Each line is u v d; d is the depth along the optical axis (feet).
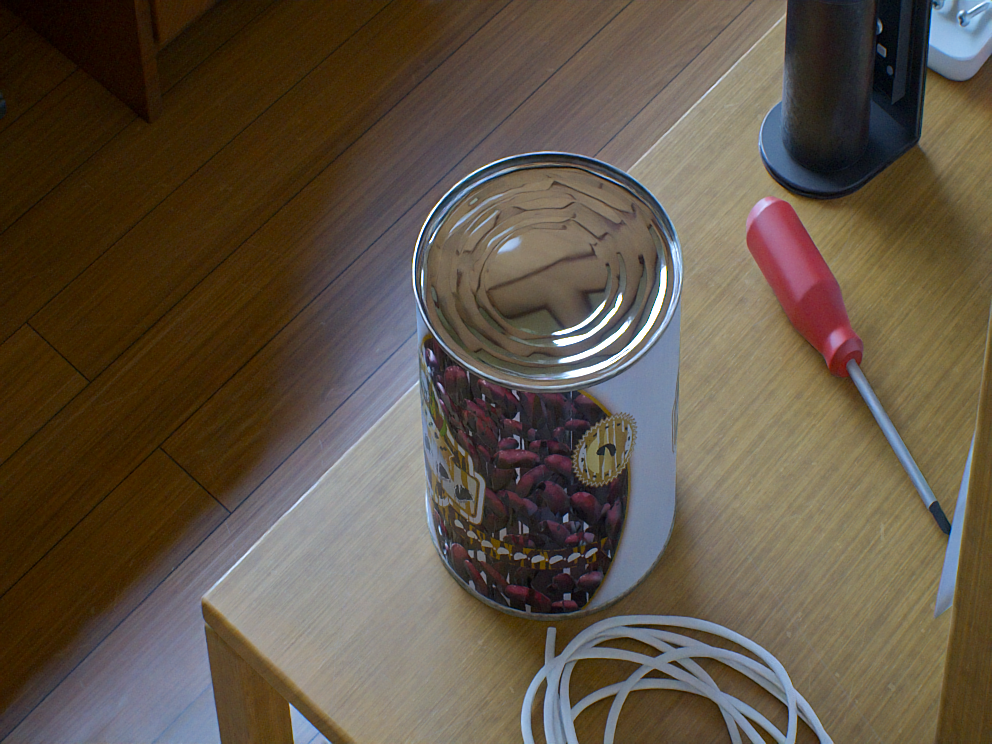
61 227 7.900
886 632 3.745
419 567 3.861
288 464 7.225
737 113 4.505
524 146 8.057
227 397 7.402
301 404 7.373
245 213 7.906
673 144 4.457
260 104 8.239
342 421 7.324
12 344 7.575
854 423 4.017
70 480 7.214
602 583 3.761
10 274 7.772
